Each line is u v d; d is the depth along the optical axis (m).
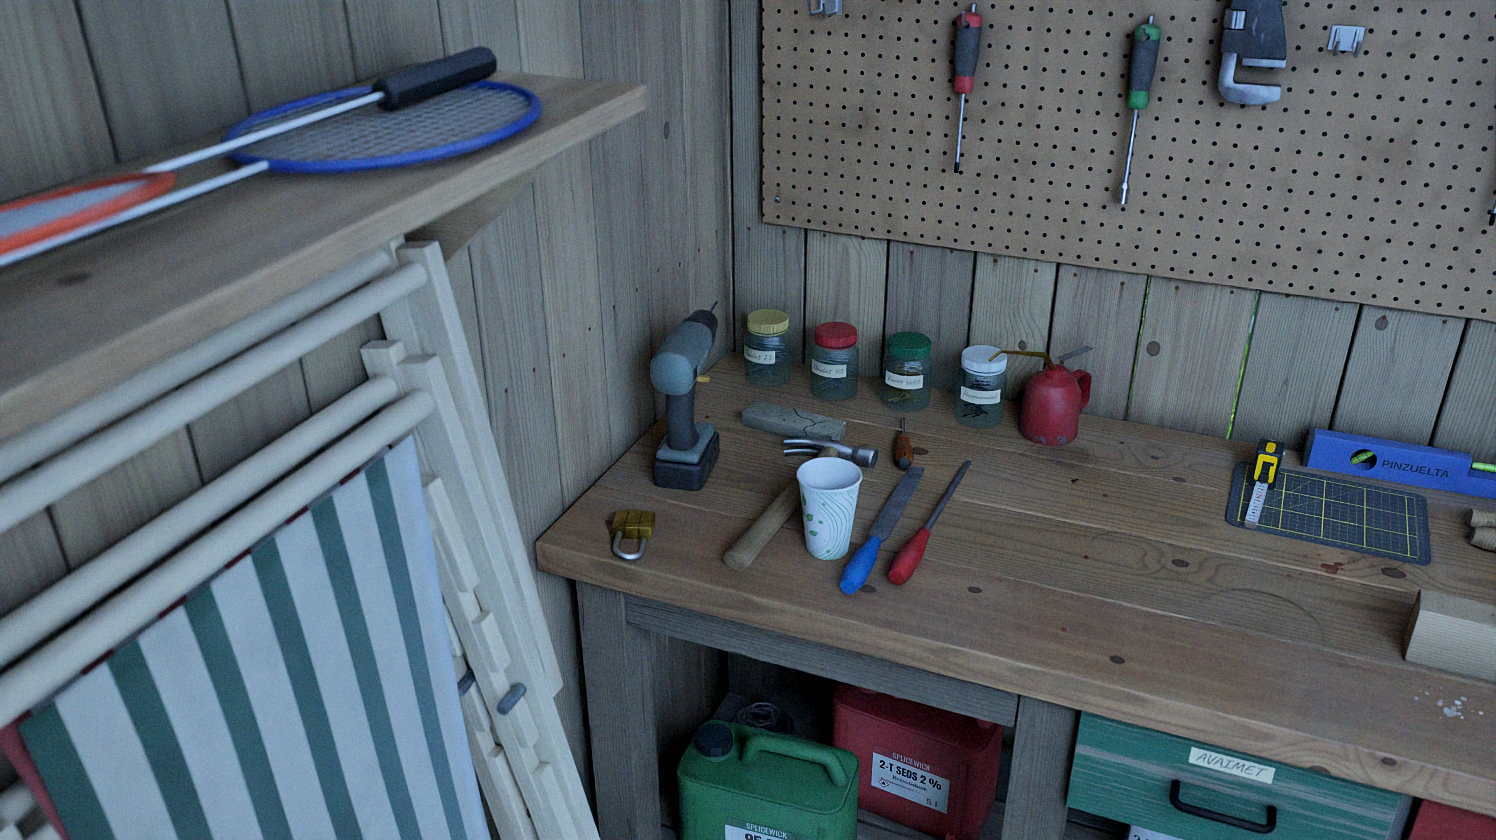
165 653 0.895
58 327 0.629
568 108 1.013
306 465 1.039
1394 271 1.567
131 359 0.624
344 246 0.757
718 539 1.554
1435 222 1.522
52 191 0.827
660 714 2.075
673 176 1.739
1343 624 1.395
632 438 1.773
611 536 1.561
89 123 0.858
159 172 0.717
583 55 1.457
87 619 0.854
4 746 0.817
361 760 1.121
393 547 1.127
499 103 1.004
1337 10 1.460
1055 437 1.750
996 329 1.844
